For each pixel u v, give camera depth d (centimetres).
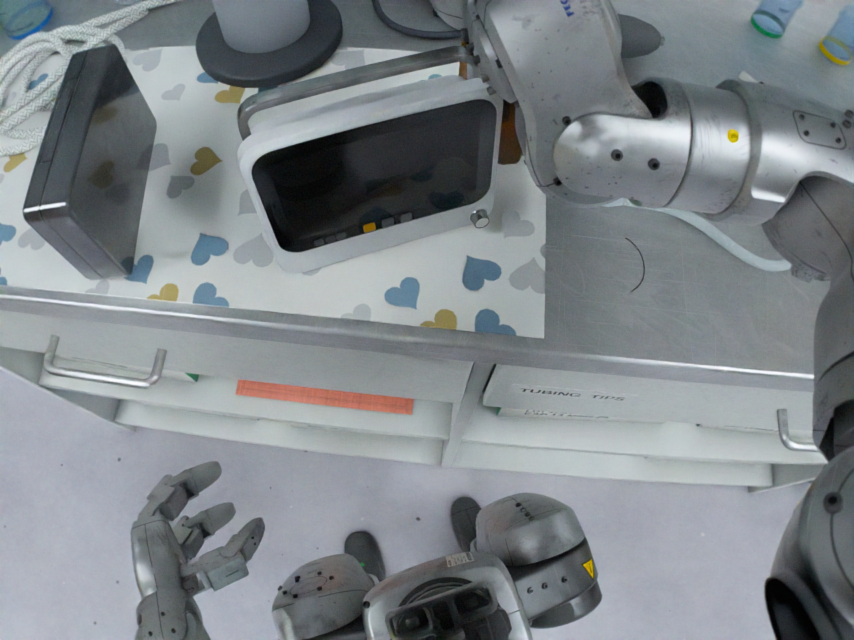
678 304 41.2
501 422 86.2
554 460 112.8
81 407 101.4
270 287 41.1
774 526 117.2
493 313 40.5
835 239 22.5
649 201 23.5
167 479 50.9
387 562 115.0
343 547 116.0
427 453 113.1
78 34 50.8
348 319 40.4
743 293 41.6
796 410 49.9
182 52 50.6
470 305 40.7
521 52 19.3
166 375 86.4
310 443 113.5
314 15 50.5
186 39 51.6
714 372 39.6
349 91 48.3
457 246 42.5
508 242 42.7
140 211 42.7
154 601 39.5
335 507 119.1
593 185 22.7
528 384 49.4
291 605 49.1
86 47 49.1
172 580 42.1
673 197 23.3
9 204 44.0
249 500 119.2
